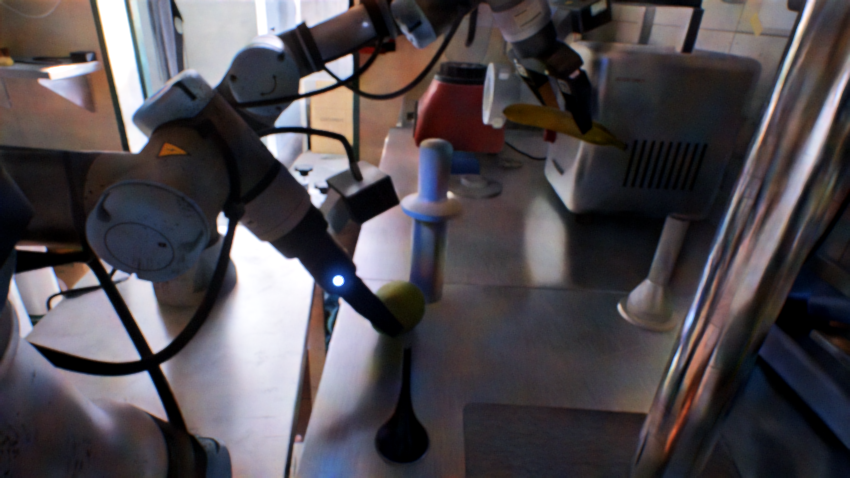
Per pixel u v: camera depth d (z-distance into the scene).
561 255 0.725
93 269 0.281
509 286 0.638
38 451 0.167
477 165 1.013
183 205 0.275
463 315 0.572
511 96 0.791
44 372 0.173
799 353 0.465
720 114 0.732
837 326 0.460
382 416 0.426
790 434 0.433
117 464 0.216
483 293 0.618
